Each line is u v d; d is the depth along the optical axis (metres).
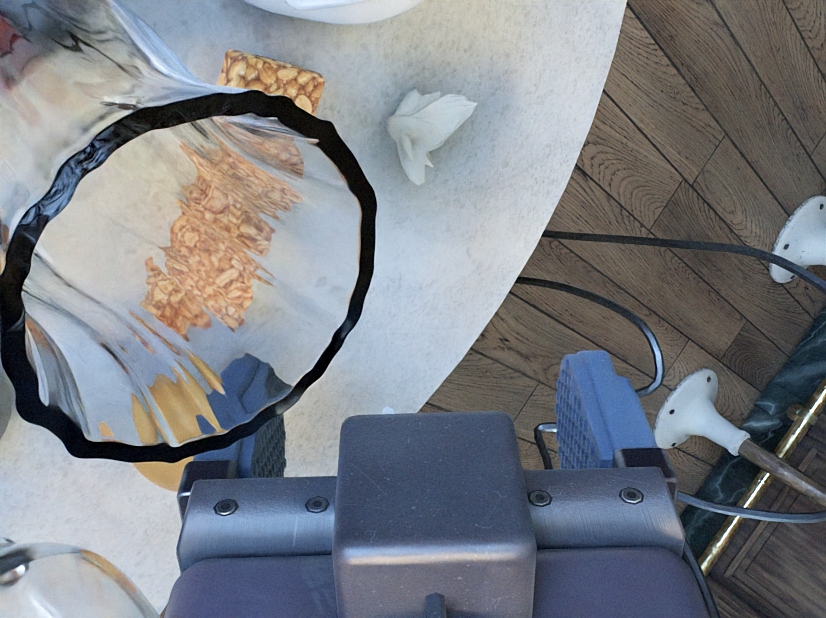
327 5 0.272
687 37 1.775
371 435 0.165
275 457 0.236
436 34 0.421
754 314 2.529
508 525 0.145
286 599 0.160
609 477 0.185
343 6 0.306
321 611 0.158
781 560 2.666
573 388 0.229
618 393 0.219
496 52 0.449
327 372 0.480
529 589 0.146
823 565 2.598
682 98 1.857
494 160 0.483
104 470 0.420
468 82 0.447
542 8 0.454
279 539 0.173
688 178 2.008
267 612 0.158
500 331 1.844
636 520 0.175
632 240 0.872
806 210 2.392
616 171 1.834
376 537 0.143
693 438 2.662
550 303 1.906
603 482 0.184
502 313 1.820
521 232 0.525
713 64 1.868
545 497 0.180
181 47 0.348
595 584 0.161
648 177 1.912
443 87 0.438
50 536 0.418
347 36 0.392
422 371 0.528
